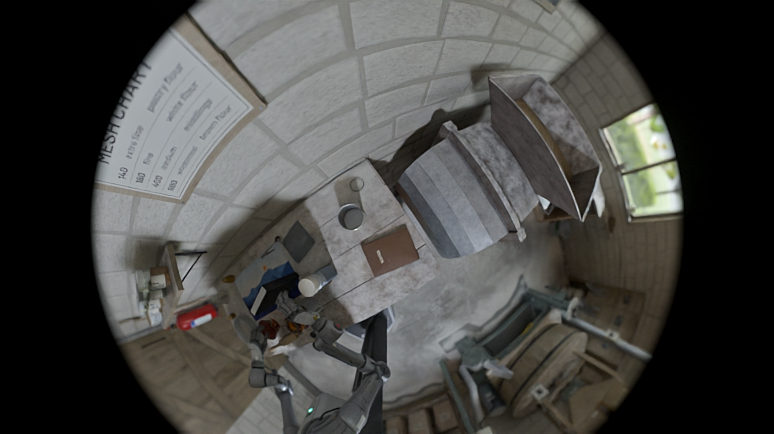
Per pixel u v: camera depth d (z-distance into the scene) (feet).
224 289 1.886
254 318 1.855
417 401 4.232
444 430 2.291
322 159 1.516
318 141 1.214
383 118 1.417
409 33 0.522
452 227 1.910
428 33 0.542
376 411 1.042
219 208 0.933
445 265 4.712
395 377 4.386
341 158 1.716
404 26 0.459
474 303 4.610
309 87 0.665
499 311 4.562
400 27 0.462
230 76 0.264
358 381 1.714
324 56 0.508
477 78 1.242
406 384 4.348
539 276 4.641
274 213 1.762
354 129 1.356
